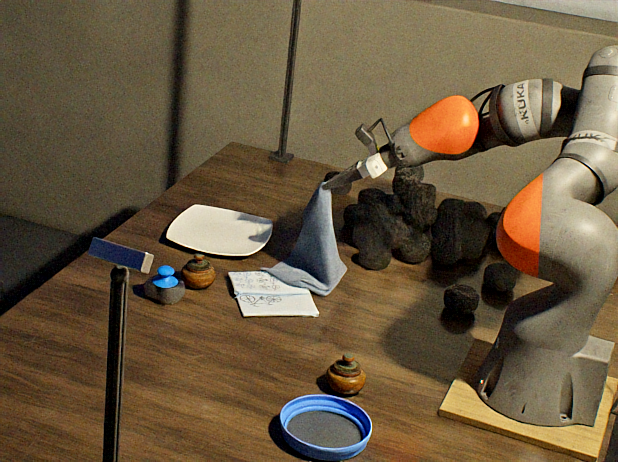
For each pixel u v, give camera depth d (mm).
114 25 4259
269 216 3249
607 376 2608
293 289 2846
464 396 2486
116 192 4506
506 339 2436
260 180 3469
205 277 2819
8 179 4688
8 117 4583
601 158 2410
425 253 3032
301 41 3996
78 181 4558
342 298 2861
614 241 2307
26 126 4565
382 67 3915
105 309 2721
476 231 3150
